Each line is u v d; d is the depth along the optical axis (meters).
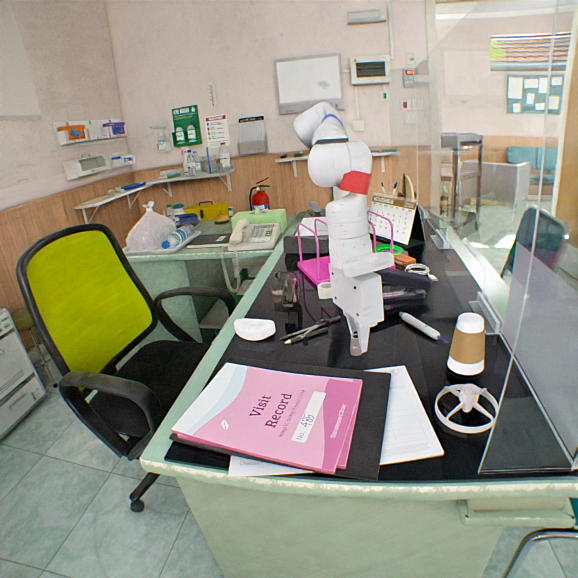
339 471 0.438
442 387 0.572
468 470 0.415
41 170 2.127
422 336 0.720
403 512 0.506
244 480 0.462
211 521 0.614
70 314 1.064
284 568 0.655
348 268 0.554
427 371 0.617
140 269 1.557
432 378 0.597
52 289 1.012
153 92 2.849
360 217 0.578
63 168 2.328
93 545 1.004
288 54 2.561
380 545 0.558
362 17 2.286
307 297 0.940
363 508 0.515
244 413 0.540
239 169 3.010
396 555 0.567
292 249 1.247
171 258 1.482
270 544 0.615
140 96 2.880
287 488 0.452
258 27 2.503
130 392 0.813
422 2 2.224
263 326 0.766
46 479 1.251
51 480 1.247
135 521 1.091
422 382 0.592
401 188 1.490
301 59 2.511
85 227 1.152
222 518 0.600
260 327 0.766
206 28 2.560
